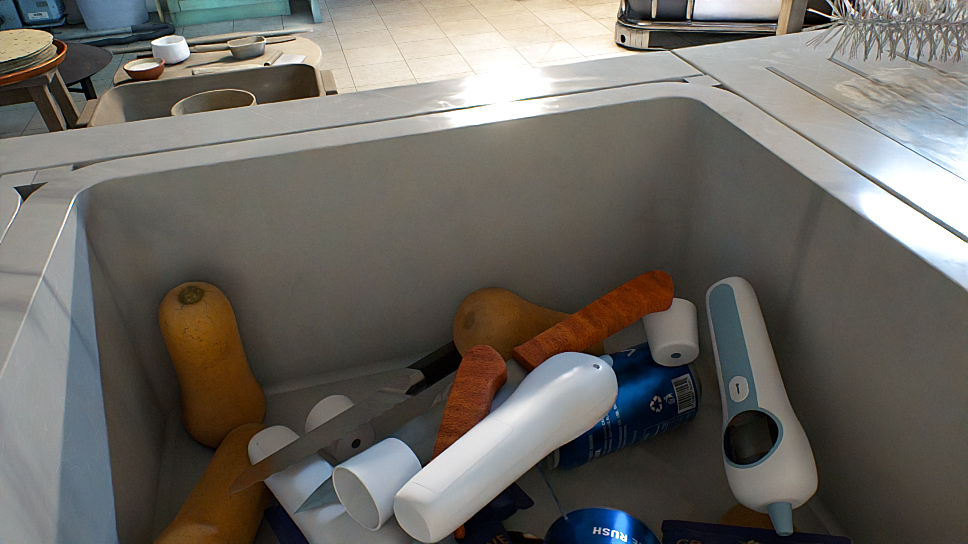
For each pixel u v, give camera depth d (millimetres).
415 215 532
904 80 536
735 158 496
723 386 437
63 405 369
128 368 485
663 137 551
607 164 551
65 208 430
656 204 584
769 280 483
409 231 538
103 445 414
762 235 481
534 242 573
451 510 332
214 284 520
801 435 400
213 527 417
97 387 421
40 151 497
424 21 3720
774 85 541
